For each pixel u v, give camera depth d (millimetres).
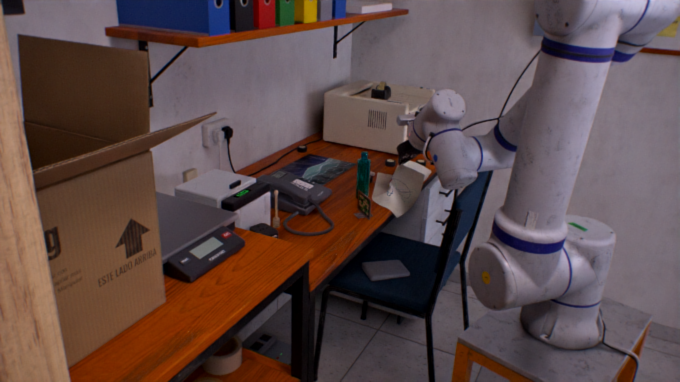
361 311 2492
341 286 1887
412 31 2450
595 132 2248
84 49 917
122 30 1326
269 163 2051
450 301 2597
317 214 1654
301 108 2298
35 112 1006
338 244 1483
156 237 954
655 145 2166
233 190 1442
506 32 2277
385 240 2157
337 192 1819
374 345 2273
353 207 1713
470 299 2620
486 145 1484
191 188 1437
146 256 942
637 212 2274
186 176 1709
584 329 1333
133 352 881
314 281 1308
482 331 1394
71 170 699
